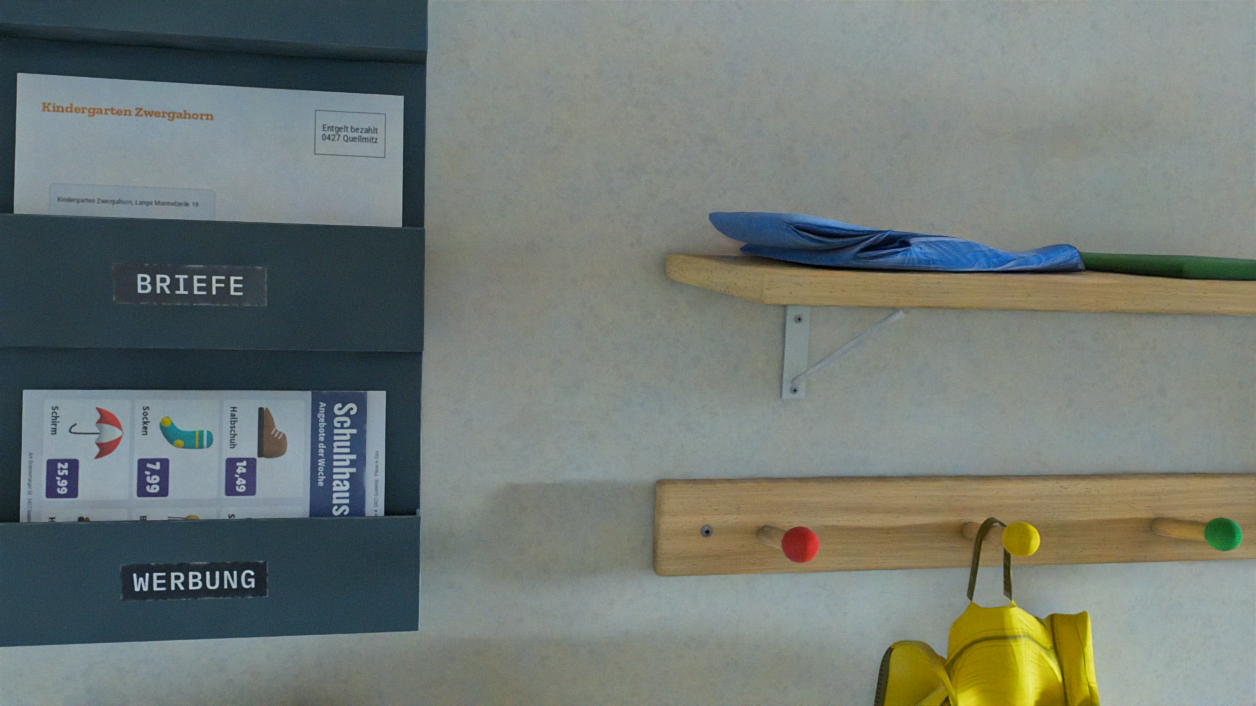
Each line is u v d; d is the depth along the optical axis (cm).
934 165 78.3
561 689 78.2
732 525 76.9
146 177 66.4
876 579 82.0
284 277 64.2
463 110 71.2
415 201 71.0
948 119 78.0
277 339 64.6
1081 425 83.6
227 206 67.3
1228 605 88.7
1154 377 84.3
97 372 68.6
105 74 66.3
